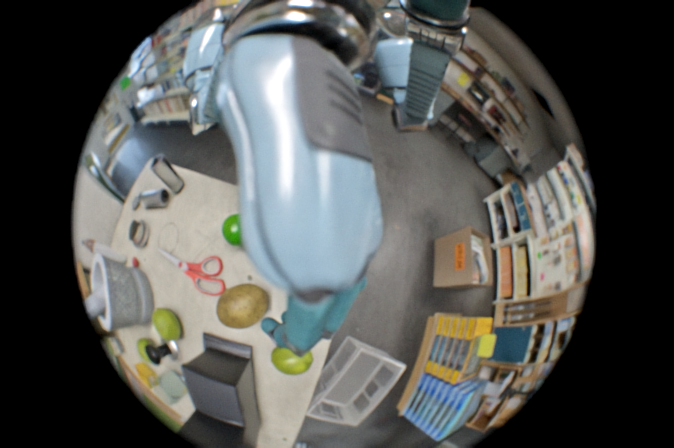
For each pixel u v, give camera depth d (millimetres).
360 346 800
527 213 1038
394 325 1017
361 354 888
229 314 166
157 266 194
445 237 1232
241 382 119
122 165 727
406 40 173
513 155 1875
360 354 886
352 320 978
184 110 1053
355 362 860
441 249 1244
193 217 257
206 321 198
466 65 1114
